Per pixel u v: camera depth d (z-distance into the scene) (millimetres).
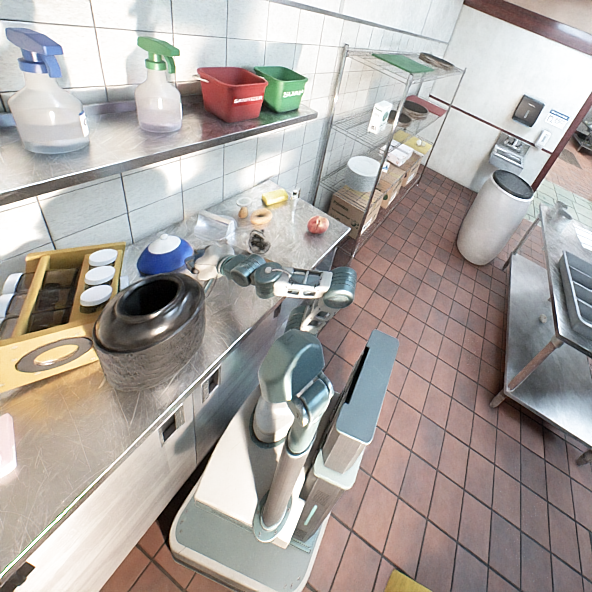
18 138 548
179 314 598
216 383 863
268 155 1342
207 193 1113
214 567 812
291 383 398
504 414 1646
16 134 554
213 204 1167
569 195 5248
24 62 478
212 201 1155
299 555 878
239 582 807
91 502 582
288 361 400
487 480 1368
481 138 3672
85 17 602
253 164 1278
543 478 1454
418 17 2231
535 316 2071
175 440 780
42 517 486
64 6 569
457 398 1629
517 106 3328
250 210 1216
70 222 743
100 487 586
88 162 559
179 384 685
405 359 1709
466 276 2492
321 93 1506
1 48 523
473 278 2502
